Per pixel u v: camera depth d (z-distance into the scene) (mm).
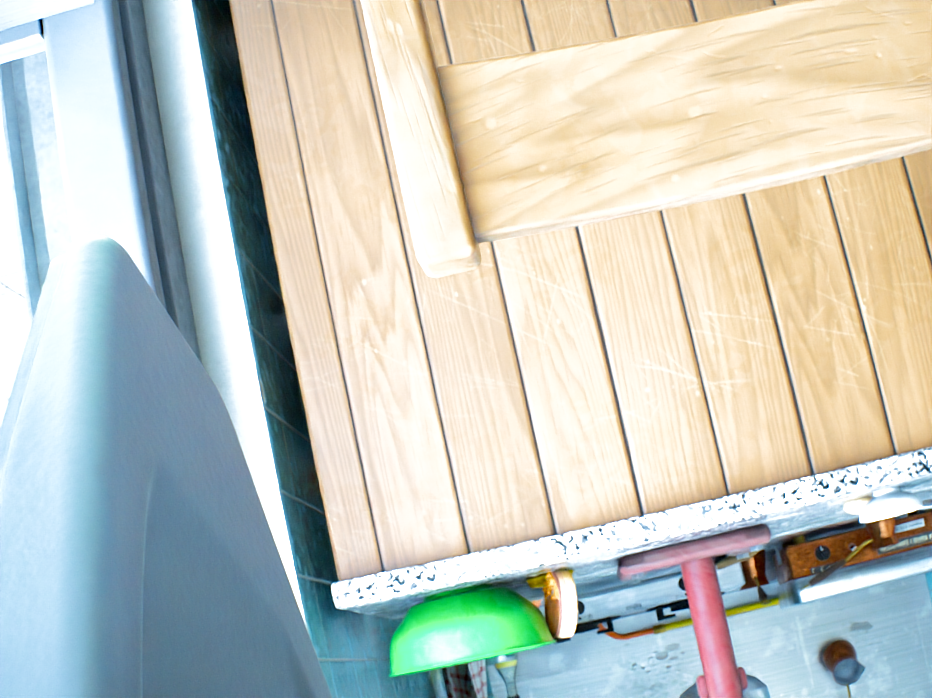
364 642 2334
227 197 2011
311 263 1960
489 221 832
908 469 1834
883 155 835
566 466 1890
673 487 1874
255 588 73
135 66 1943
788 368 1888
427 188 824
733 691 1971
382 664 2471
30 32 1896
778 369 1889
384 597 1860
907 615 4080
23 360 68
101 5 1891
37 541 58
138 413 67
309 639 77
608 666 4124
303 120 1994
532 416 1904
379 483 1904
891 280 1897
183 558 67
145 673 60
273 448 1948
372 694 2290
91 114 1866
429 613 1925
